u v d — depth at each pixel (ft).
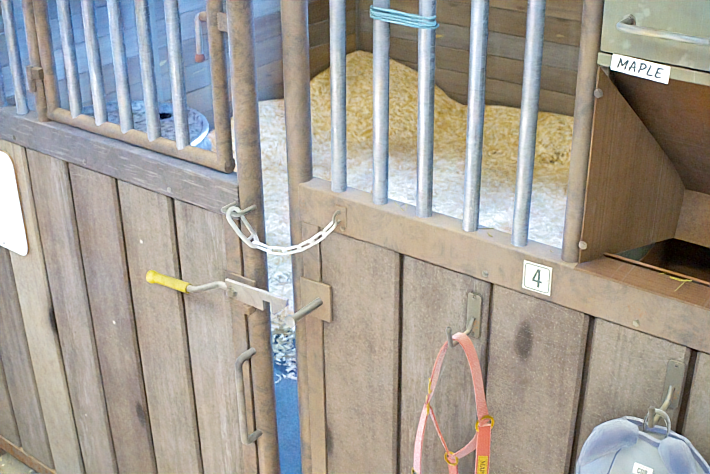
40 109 6.853
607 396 4.982
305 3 5.323
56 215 7.253
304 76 5.495
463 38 18.141
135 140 6.299
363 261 5.699
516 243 4.995
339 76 5.304
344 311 5.963
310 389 6.438
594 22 4.262
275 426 6.646
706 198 5.117
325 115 17.951
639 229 5.016
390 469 6.268
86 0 6.103
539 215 14.721
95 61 6.299
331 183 5.768
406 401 5.942
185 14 15.497
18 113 7.075
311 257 5.943
